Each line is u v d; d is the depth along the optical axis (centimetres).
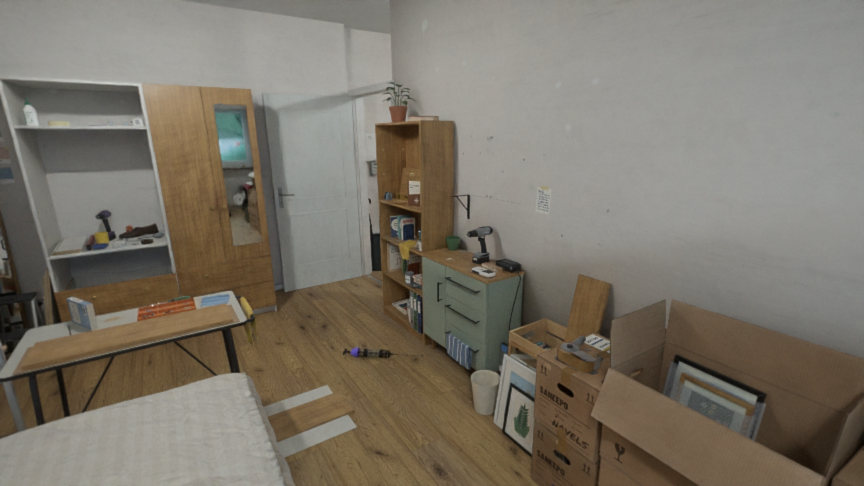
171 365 304.4
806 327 148.1
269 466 136.7
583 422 167.3
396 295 386.5
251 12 385.1
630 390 144.8
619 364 156.6
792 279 149.2
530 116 239.1
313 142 425.9
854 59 128.8
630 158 192.5
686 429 129.1
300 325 365.2
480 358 261.9
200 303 226.3
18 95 298.8
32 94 318.5
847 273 137.1
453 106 297.9
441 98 308.6
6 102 270.8
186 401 169.0
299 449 220.4
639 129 187.0
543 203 240.5
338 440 226.8
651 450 134.5
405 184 357.2
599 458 167.3
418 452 217.4
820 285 143.2
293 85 417.7
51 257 298.5
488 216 283.5
